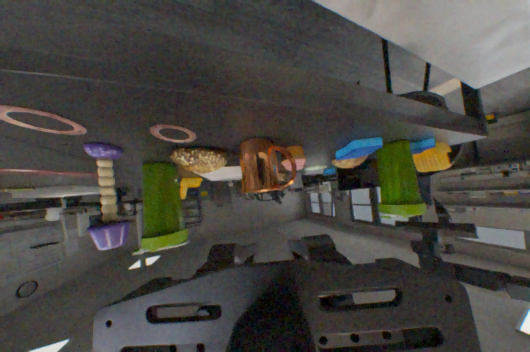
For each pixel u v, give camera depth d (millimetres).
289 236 4835
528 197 1979
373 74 985
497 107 1714
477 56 256
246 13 572
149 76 109
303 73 169
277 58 789
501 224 2209
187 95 123
